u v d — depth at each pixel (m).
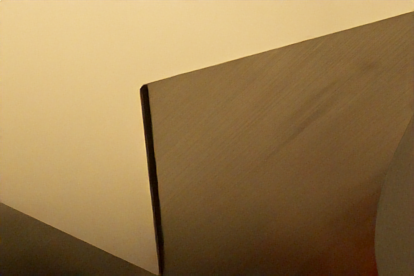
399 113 0.134
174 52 0.120
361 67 0.128
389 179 0.074
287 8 0.119
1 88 0.119
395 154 0.074
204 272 0.147
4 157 0.126
